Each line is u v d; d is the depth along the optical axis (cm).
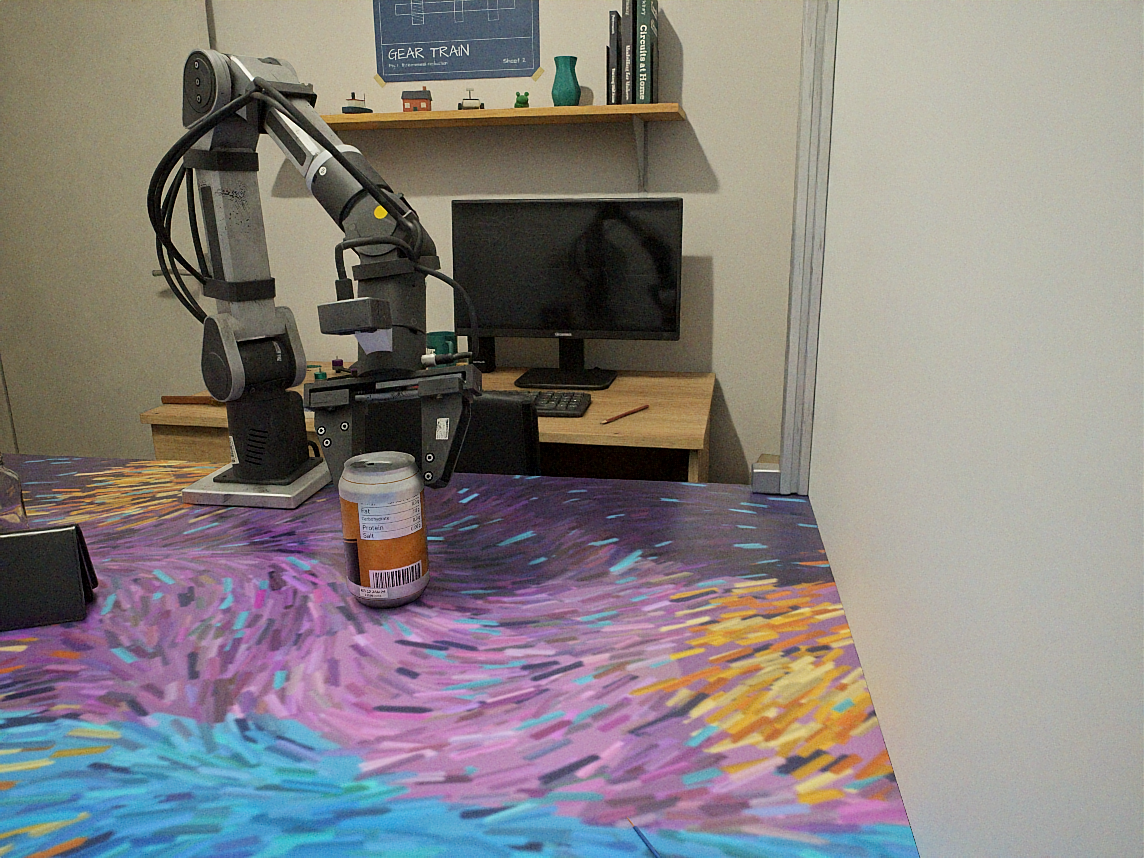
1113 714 22.1
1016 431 29.9
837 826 42.7
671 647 60.1
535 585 70.0
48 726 51.4
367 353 68.4
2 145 221.6
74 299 227.5
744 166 197.3
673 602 66.8
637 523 83.0
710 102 195.0
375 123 194.8
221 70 76.7
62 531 63.9
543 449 217.7
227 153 83.7
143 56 201.8
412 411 153.9
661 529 81.4
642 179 200.0
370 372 68.6
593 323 194.1
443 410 67.7
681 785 45.9
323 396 69.2
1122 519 22.0
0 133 220.8
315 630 63.0
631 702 53.6
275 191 221.7
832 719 51.6
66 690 55.3
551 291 194.6
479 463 155.3
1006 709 29.9
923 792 40.4
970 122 36.3
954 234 38.3
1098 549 23.3
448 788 45.9
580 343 204.6
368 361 68.3
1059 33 26.9
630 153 201.5
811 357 86.0
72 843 41.9
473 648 60.3
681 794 45.2
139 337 224.1
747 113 194.1
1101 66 23.9
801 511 85.6
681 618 64.2
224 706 53.5
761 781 46.2
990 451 32.6
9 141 220.6
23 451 248.3
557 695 54.5
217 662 58.6
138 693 54.9
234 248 85.8
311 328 230.0
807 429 88.0
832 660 58.1
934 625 39.6
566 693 54.7
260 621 64.4
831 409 75.1
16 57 213.1
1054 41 27.3
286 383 90.8
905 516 46.1
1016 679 29.1
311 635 62.2
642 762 47.9
